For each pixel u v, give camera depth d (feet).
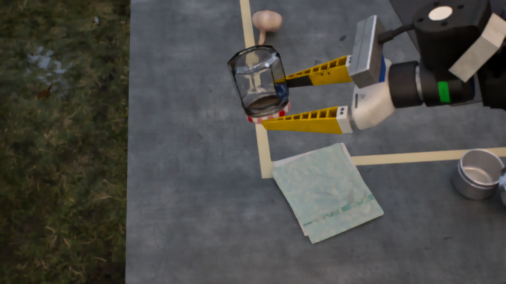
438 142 3.377
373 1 4.066
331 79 2.598
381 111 2.331
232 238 3.003
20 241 5.823
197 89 3.577
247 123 3.433
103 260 5.723
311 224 3.038
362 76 2.188
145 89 3.570
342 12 3.996
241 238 3.003
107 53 7.325
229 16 3.954
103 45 7.404
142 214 3.073
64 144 6.513
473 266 2.936
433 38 2.085
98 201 6.103
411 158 3.308
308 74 2.606
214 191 3.162
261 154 3.306
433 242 3.009
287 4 4.033
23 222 5.946
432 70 2.236
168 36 3.835
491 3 4.061
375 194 3.169
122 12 7.759
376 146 3.353
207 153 3.305
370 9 4.018
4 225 5.922
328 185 3.163
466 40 2.056
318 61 3.729
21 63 7.202
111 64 7.181
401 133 3.410
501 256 2.970
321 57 3.750
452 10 2.101
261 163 3.271
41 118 6.717
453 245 3.001
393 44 3.828
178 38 3.826
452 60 2.126
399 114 3.491
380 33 2.316
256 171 3.241
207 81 3.616
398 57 3.761
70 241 5.834
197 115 3.461
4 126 6.642
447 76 2.196
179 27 3.885
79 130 6.628
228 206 3.110
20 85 6.998
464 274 2.910
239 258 2.939
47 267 5.670
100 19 7.675
